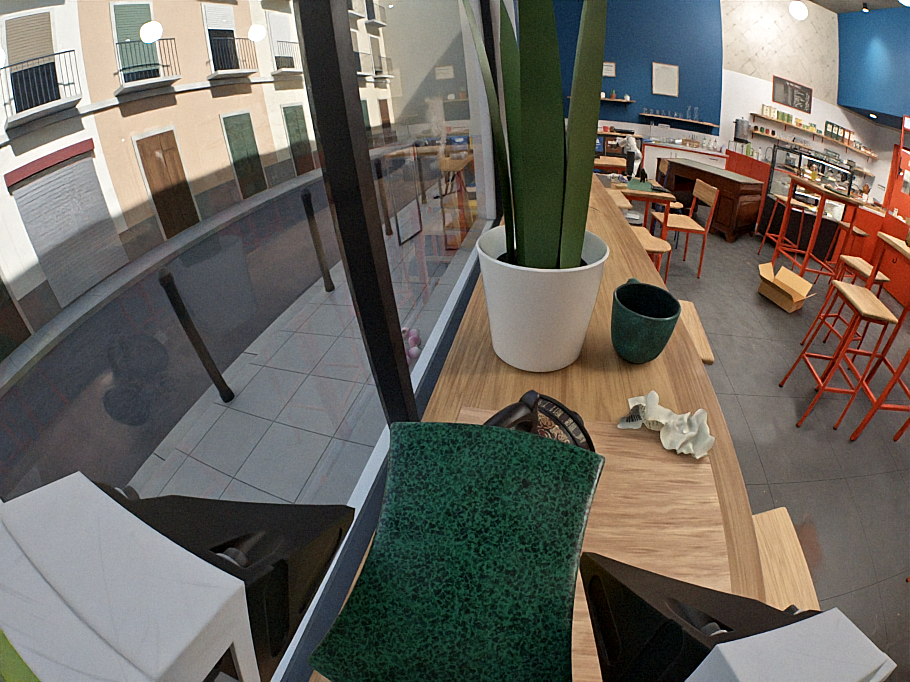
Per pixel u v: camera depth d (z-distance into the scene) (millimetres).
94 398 2222
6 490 1274
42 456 1626
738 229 3123
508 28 230
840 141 2782
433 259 3282
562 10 3718
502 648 62
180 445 1648
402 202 5732
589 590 79
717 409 312
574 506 86
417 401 924
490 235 412
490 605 70
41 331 3635
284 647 51
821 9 1656
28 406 2169
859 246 2281
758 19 2486
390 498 93
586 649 165
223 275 4082
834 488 861
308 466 1522
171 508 51
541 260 353
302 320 2630
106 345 3010
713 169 3317
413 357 2084
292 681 375
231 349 2612
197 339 1680
